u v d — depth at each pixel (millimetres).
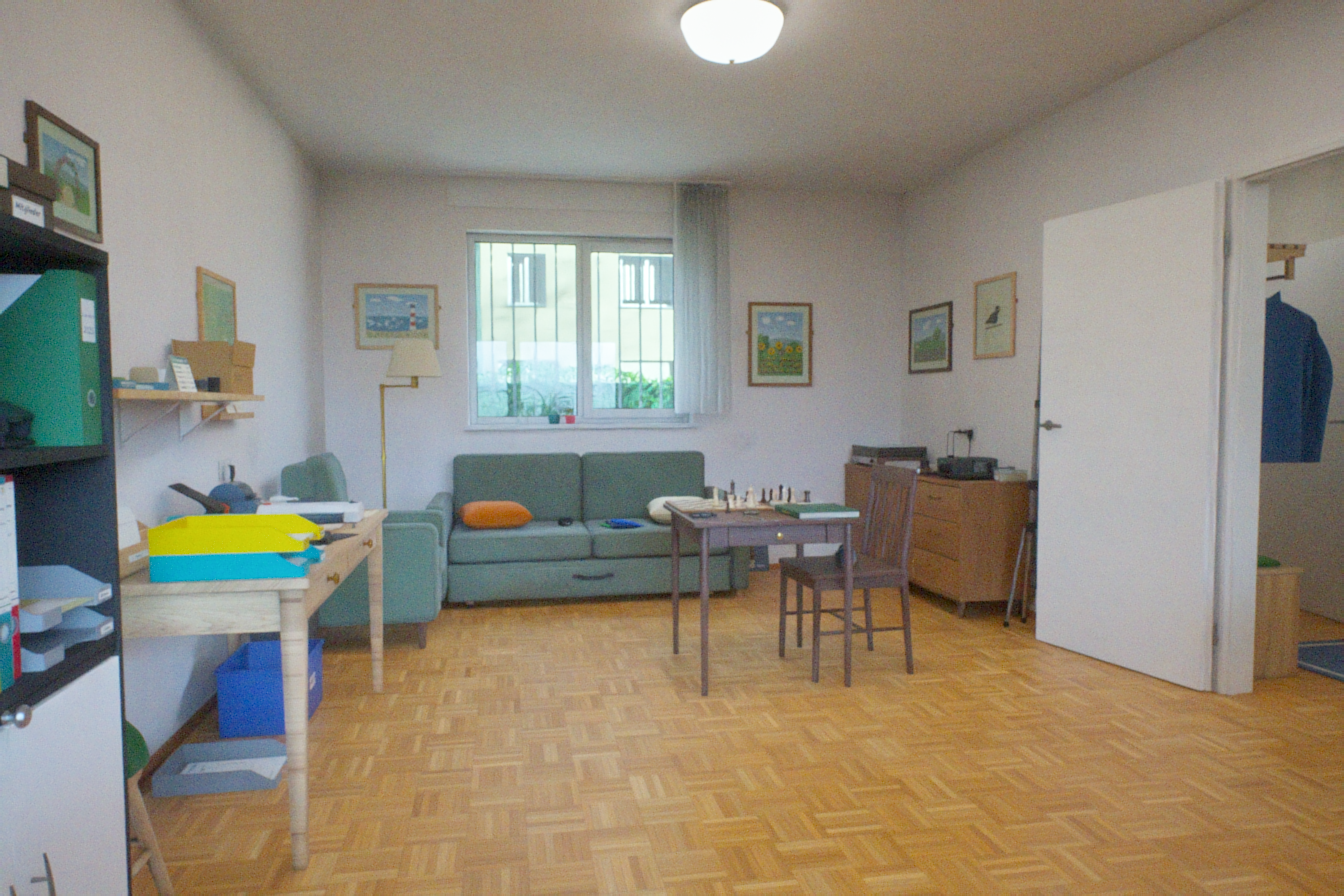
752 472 6145
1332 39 2999
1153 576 3694
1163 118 3769
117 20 2660
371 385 5679
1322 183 4921
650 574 5142
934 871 2184
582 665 3929
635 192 5891
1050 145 4546
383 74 3929
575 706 3395
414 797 2612
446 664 3955
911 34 3532
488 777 2750
